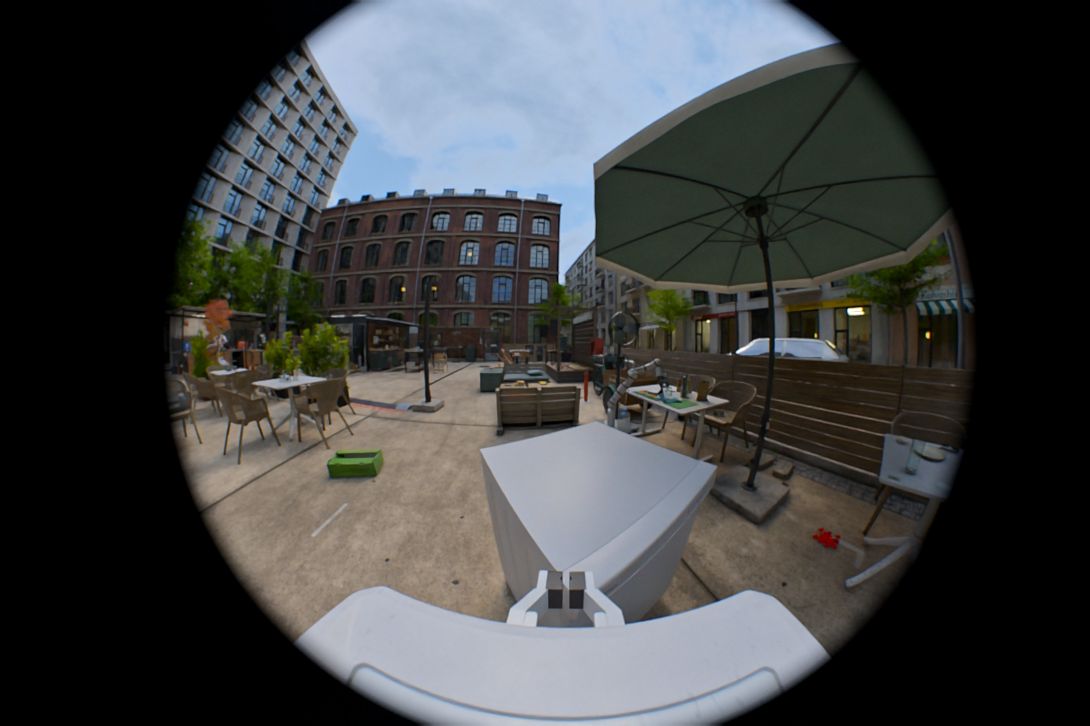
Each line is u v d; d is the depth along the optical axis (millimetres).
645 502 452
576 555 303
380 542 731
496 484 550
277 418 1554
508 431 2808
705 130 525
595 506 451
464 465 1837
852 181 453
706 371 2927
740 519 989
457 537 962
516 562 494
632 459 680
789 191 875
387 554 673
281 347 2258
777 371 1827
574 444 813
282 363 2349
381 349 6927
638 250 1902
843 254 1013
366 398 3417
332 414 2298
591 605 65
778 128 408
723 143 583
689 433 2608
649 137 540
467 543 932
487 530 1072
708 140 583
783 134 432
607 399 3618
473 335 12337
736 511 1076
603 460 684
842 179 495
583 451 753
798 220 1075
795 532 695
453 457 1954
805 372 1499
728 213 1368
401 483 1347
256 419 866
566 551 313
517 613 55
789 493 1051
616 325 3017
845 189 539
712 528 988
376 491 1152
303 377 1779
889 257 625
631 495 486
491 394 4835
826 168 486
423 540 864
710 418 2043
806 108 255
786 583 422
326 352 2447
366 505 972
